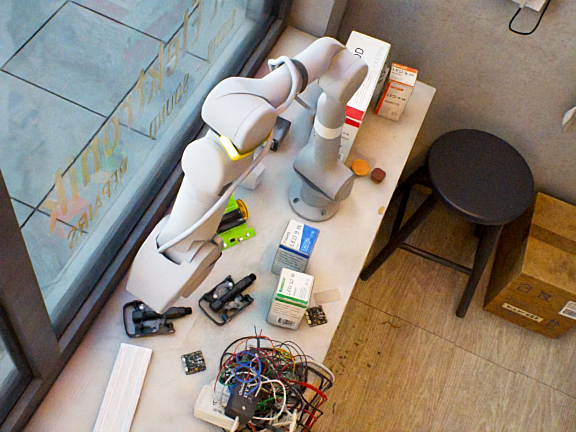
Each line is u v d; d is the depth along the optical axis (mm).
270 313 1188
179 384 1140
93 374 1125
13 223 725
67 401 1095
